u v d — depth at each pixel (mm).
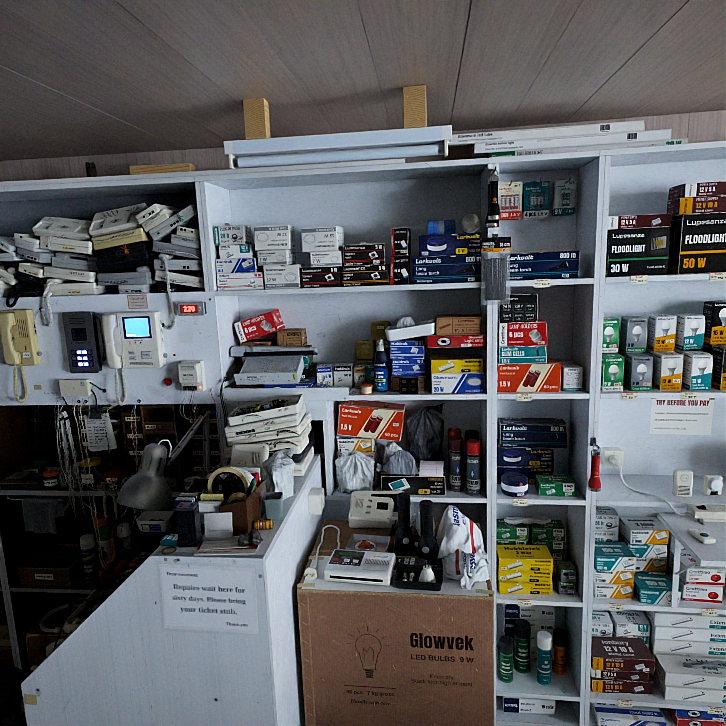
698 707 1988
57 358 2047
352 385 2032
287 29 1060
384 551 1675
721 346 1816
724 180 1878
